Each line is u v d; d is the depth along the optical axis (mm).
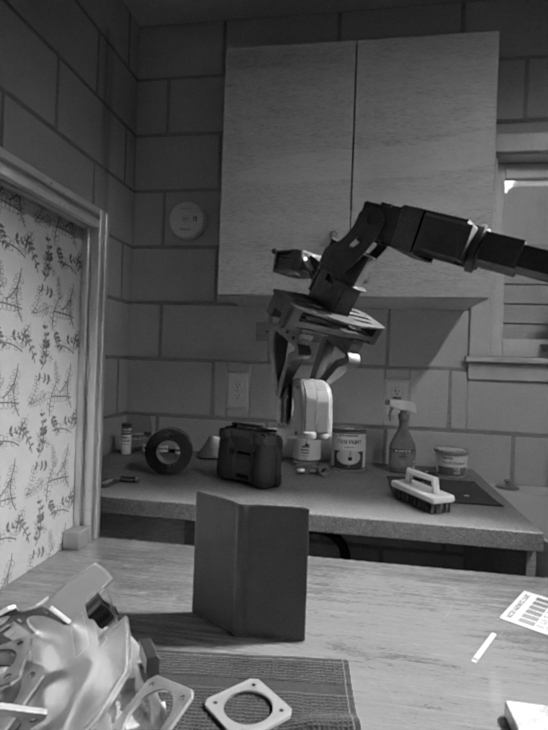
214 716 538
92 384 1030
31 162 1253
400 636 720
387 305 1576
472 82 1340
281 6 1691
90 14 1495
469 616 785
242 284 1442
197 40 1785
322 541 1715
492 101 1332
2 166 735
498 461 1622
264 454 1260
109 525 1203
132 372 1825
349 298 533
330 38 1709
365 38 1690
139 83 1820
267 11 1717
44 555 941
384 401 1682
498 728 543
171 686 519
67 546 995
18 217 834
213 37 1775
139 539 1189
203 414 1782
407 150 1368
